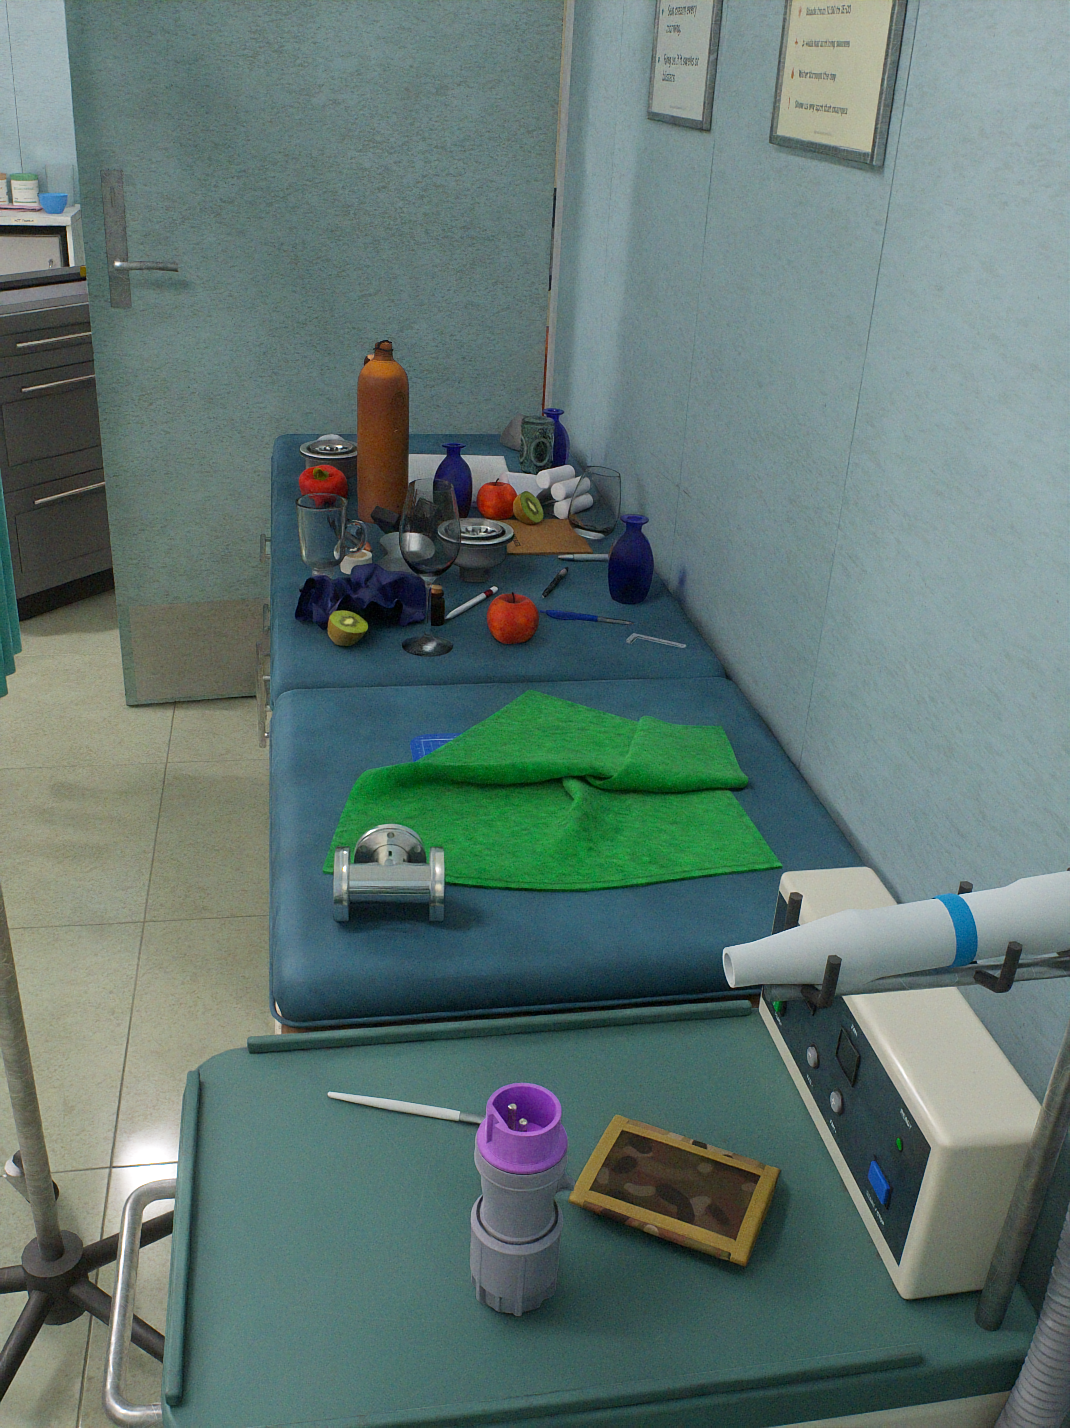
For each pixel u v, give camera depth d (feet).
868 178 4.431
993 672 3.764
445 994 3.852
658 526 7.150
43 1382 5.066
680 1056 3.576
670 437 6.864
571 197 8.970
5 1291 5.019
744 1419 2.691
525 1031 3.623
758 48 5.387
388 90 8.736
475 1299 2.838
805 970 2.212
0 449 10.641
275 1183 3.101
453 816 4.565
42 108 15.736
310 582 5.993
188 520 9.697
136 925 7.755
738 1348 2.758
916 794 4.266
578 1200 3.023
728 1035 3.664
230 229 8.863
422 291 9.409
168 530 9.689
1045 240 3.409
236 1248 2.924
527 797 4.707
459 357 9.703
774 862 4.421
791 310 5.162
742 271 5.694
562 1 8.774
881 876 4.546
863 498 4.581
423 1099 3.379
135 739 9.794
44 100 15.700
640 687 5.622
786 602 5.339
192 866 8.340
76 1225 5.767
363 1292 2.838
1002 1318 2.814
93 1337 5.264
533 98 9.012
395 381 7.006
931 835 4.173
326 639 5.903
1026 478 3.553
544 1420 2.591
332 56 8.546
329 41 8.500
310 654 5.751
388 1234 2.984
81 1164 6.084
